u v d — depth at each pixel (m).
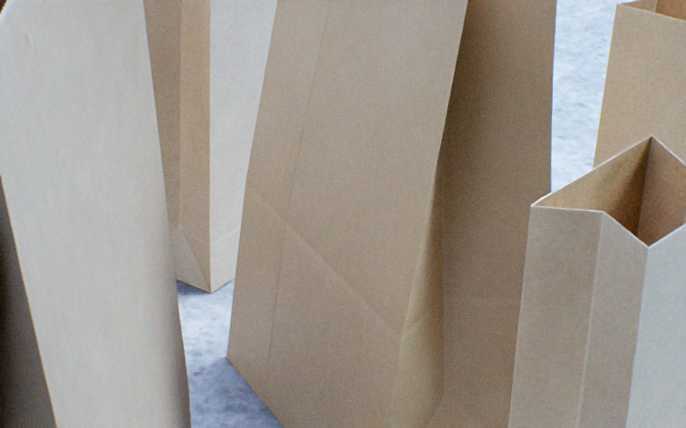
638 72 1.177
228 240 1.290
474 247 1.038
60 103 0.800
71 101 0.815
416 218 0.971
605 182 0.956
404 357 1.009
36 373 0.672
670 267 0.894
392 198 0.994
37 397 0.683
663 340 0.916
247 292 1.172
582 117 1.615
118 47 0.889
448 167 1.023
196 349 1.221
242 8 1.218
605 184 0.957
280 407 1.144
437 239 1.030
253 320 1.168
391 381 1.007
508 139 0.998
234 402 1.165
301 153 1.087
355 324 1.040
